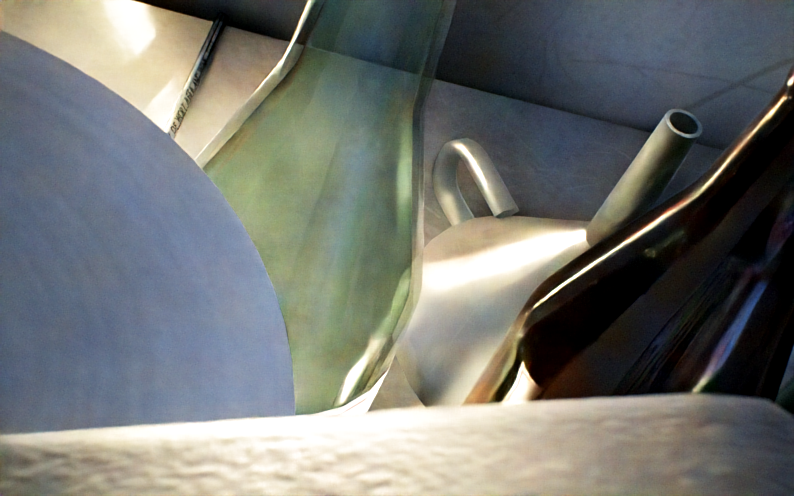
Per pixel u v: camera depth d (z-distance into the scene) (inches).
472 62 22.42
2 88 7.04
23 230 6.50
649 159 15.91
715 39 21.95
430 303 18.10
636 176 16.16
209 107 20.28
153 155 7.07
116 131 7.10
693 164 23.09
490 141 21.83
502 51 22.21
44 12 20.46
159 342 6.32
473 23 21.76
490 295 17.62
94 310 6.33
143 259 6.61
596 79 22.67
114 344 6.24
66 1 20.77
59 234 6.55
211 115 20.18
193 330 6.43
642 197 16.28
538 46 22.11
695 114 23.27
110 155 6.98
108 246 6.60
